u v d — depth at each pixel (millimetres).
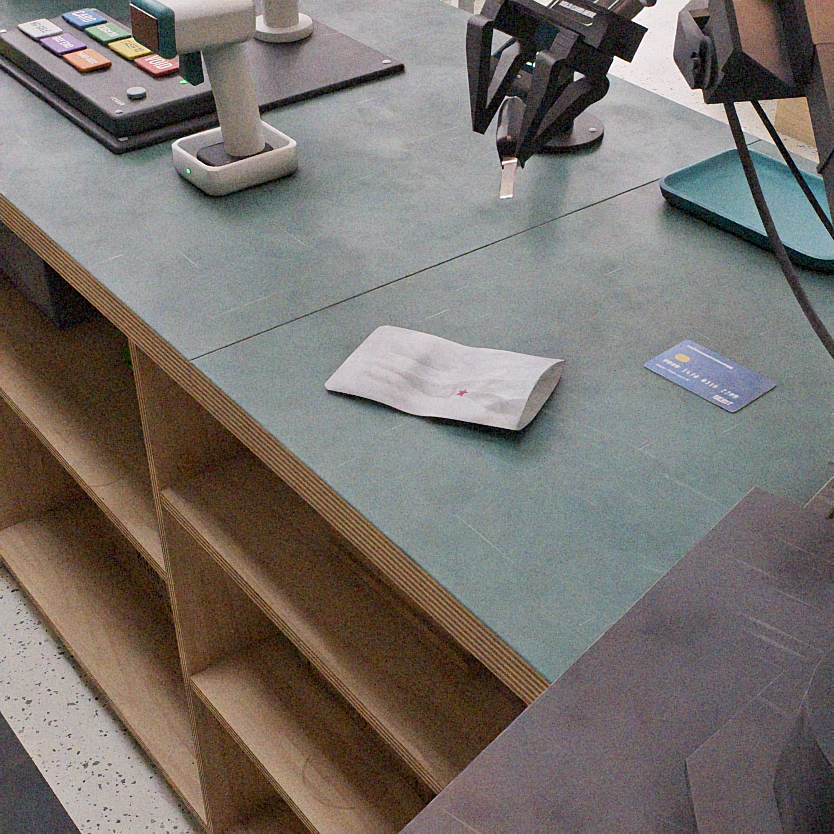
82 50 1499
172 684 1870
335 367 1055
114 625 1964
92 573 2054
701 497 920
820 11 618
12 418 2055
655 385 1028
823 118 614
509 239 1215
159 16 1179
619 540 886
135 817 1818
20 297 1898
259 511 1327
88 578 2046
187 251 1207
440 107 1452
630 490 927
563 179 1309
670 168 1324
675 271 1164
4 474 2093
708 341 1075
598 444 970
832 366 1044
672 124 1407
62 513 2169
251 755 1425
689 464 949
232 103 1280
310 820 1349
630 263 1177
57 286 1359
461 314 1114
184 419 1331
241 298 1140
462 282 1155
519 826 651
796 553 804
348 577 1249
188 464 1362
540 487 932
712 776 662
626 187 1293
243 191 1300
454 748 1086
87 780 1869
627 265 1174
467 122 1419
